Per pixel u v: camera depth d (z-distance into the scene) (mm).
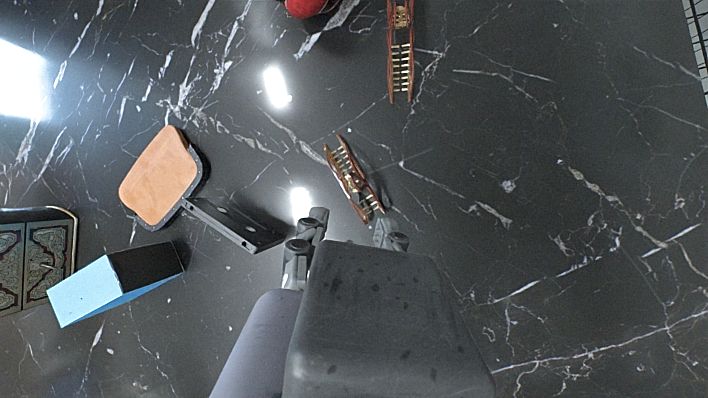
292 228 307
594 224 240
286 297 72
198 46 324
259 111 309
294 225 306
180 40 329
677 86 221
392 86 271
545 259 250
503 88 252
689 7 745
